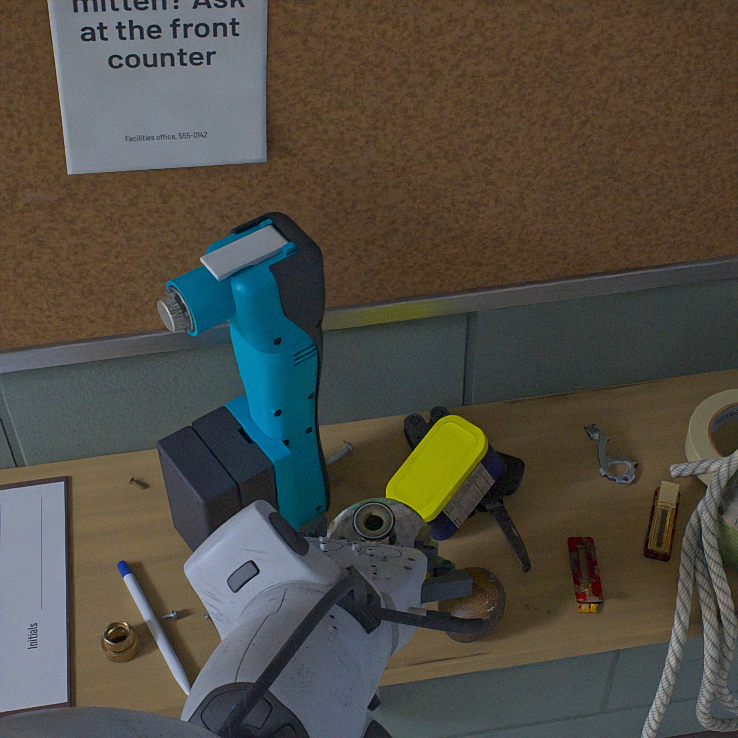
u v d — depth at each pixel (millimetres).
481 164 1011
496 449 1201
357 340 1149
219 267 920
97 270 1026
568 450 1199
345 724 670
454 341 1170
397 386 1202
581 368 1225
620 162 1033
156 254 1024
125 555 1131
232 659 667
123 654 1055
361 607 745
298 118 952
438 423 1127
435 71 942
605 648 1080
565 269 1109
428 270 1084
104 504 1167
